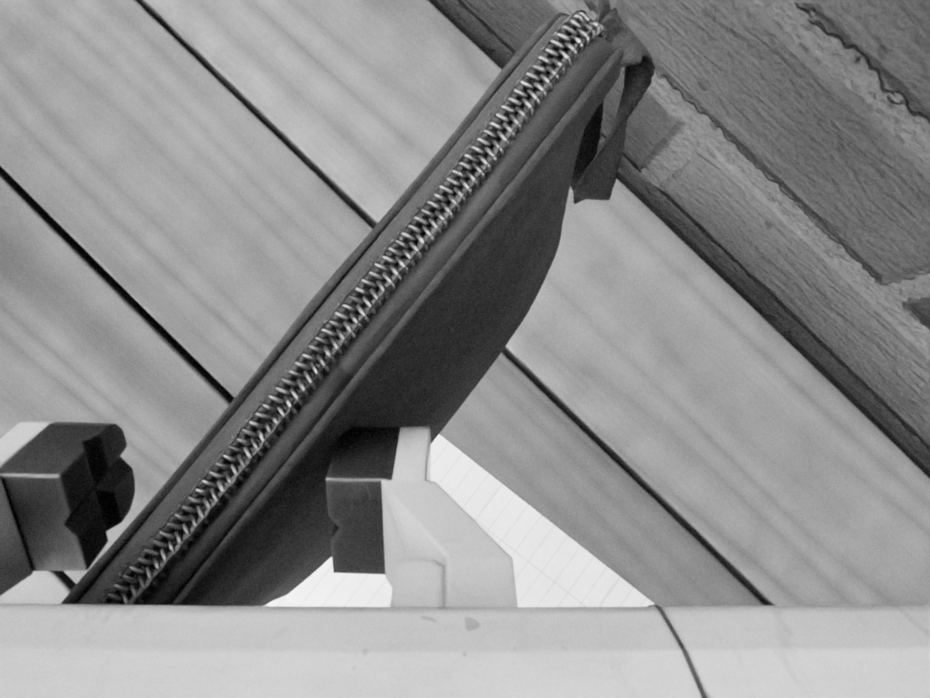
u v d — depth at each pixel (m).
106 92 0.318
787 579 0.318
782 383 0.330
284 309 0.313
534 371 0.320
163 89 0.320
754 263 0.334
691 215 0.343
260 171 0.320
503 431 0.315
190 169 0.317
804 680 0.051
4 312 0.301
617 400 0.321
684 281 0.332
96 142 0.314
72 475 0.091
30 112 0.313
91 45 0.320
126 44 0.321
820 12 0.198
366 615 0.057
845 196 0.249
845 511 0.325
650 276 0.330
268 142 0.322
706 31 0.238
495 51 0.363
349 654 0.052
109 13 0.323
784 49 0.218
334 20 0.332
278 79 0.326
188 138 0.319
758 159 0.271
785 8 0.206
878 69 0.198
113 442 0.102
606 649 0.054
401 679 0.050
